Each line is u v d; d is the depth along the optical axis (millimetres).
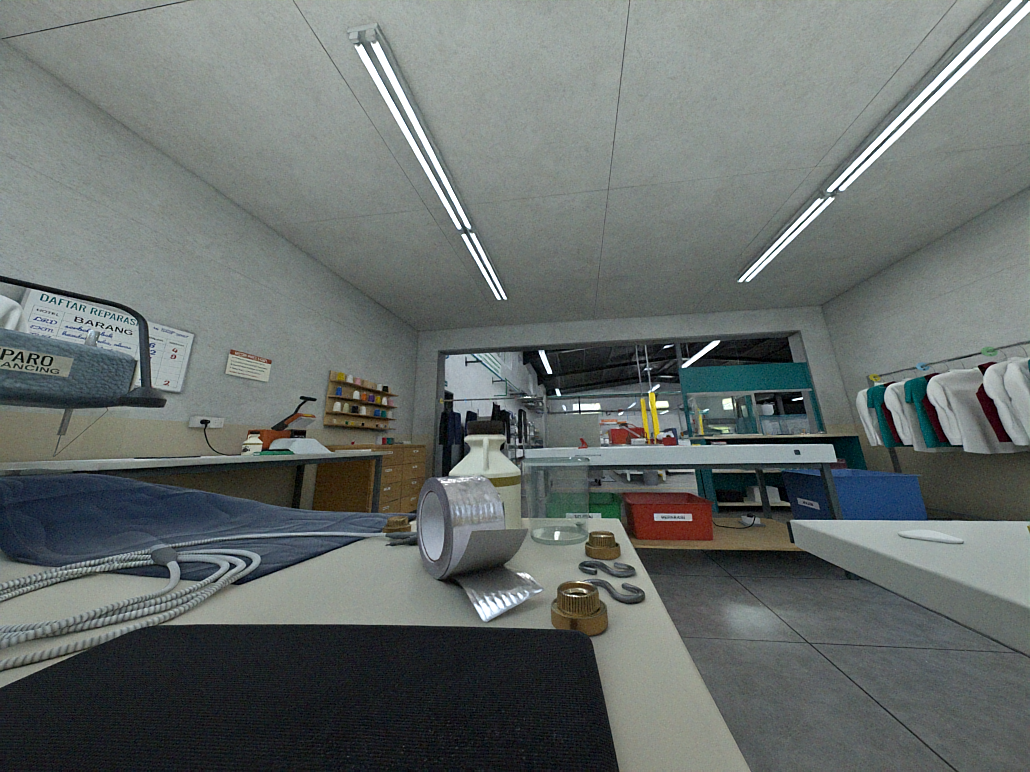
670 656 156
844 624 1272
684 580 1705
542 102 1647
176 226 1920
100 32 1339
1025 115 1762
